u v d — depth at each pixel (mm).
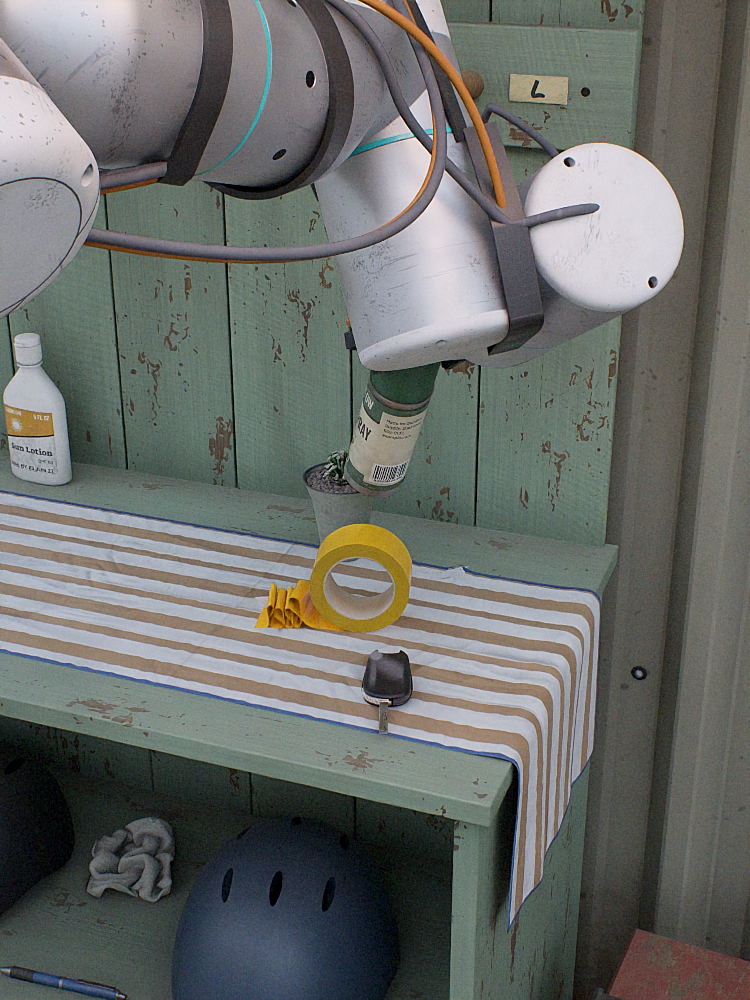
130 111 619
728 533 1388
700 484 1374
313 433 1473
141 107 622
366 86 754
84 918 1554
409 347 823
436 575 1358
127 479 1555
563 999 1604
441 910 1564
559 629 1267
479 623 1279
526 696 1169
